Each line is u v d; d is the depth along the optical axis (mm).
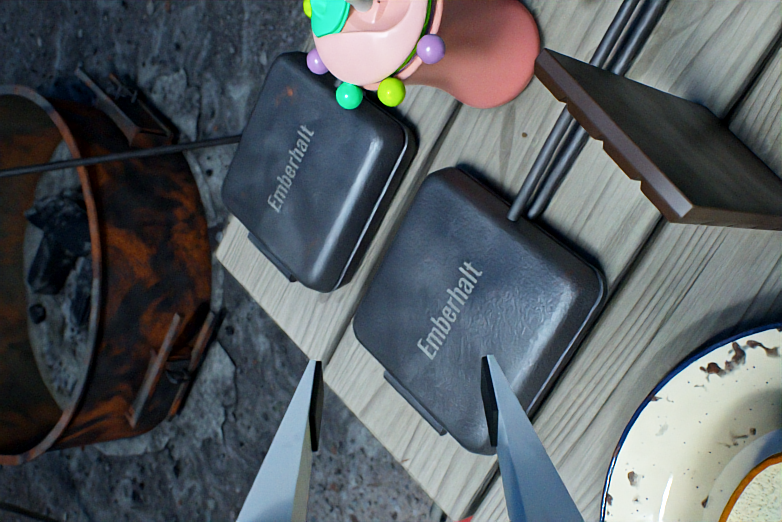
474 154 558
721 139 412
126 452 2150
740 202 335
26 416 2217
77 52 2318
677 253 469
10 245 2413
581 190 507
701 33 460
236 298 1876
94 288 1693
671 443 455
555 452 518
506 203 517
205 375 1933
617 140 306
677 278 469
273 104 622
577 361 509
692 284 463
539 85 526
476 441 506
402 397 599
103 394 1803
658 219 484
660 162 303
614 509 473
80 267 2236
